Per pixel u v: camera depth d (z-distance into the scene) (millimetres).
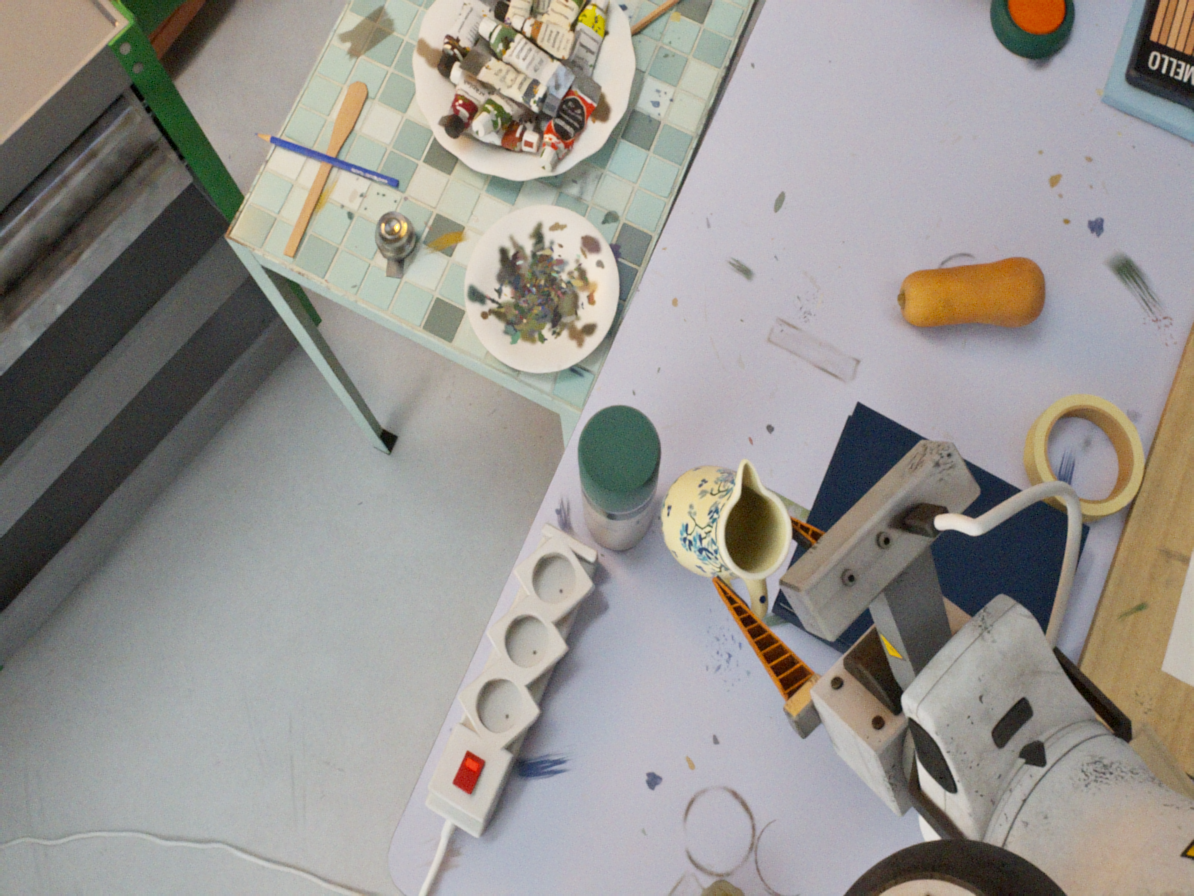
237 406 1689
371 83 1134
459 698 883
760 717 919
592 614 943
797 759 910
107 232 1183
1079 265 1030
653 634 938
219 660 1665
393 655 1665
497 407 1772
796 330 1014
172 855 1590
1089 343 1009
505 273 1068
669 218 1046
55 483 1665
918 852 372
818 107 1078
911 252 1035
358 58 1144
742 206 1049
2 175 1050
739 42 1162
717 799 902
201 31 1968
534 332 1051
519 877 886
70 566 1578
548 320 1054
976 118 1073
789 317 1017
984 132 1069
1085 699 482
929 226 1042
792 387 999
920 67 1089
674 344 1011
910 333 1012
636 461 786
